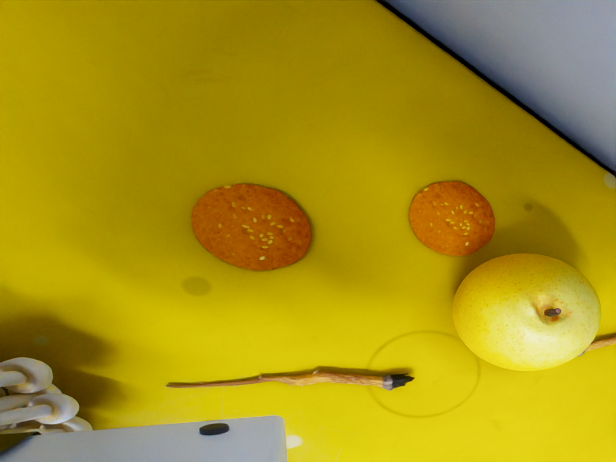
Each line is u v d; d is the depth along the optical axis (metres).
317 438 0.294
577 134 0.312
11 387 0.213
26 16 0.201
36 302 0.227
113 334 0.241
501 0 0.222
